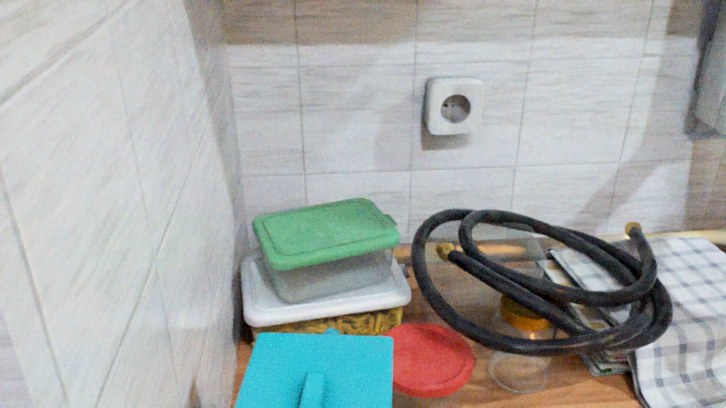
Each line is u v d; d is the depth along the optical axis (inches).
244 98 32.29
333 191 35.19
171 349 17.40
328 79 32.17
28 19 9.49
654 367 28.03
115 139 13.33
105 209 12.54
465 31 31.62
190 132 21.09
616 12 31.82
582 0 31.41
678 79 33.77
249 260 32.10
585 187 36.40
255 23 30.61
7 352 8.71
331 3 30.46
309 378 16.62
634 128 34.90
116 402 12.77
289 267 27.17
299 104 32.66
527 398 27.97
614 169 36.00
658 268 33.00
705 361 28.69
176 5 19.90
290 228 29.52
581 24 31.96
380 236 28.81
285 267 27.13
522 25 31.73
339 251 27.83
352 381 17.18
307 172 34.51
